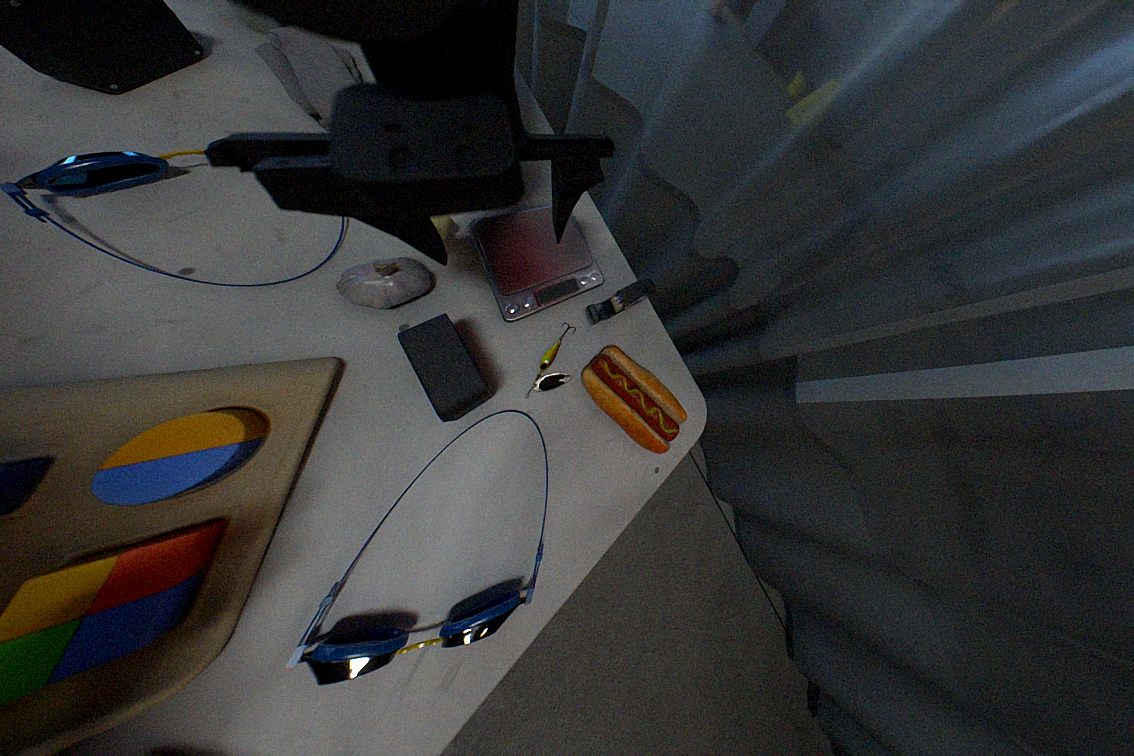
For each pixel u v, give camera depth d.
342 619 0.205
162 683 0.162
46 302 0.202
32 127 0.233
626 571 0.782
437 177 0.093
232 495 0.199
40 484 0.168
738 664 0.814
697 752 0.697
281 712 0.181
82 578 0.156
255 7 0.069
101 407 0.187
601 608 0.725
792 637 0.915
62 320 0.202
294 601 0.199
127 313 0.217
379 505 0.236
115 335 0.210
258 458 0.210
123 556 0.163
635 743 0.655
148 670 0.164
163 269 0.234
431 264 0.330
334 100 0.092
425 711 0.206
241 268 0.256
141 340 0.215
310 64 0.329
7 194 0.213
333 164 0.083
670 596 0.806
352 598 0.211
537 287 0.369
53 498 0.169
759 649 0.856
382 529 0.231
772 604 0.932
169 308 0.227
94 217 0.228
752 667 0.828
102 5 0.241
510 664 0.233
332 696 0.191
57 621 0.149
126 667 0.162
